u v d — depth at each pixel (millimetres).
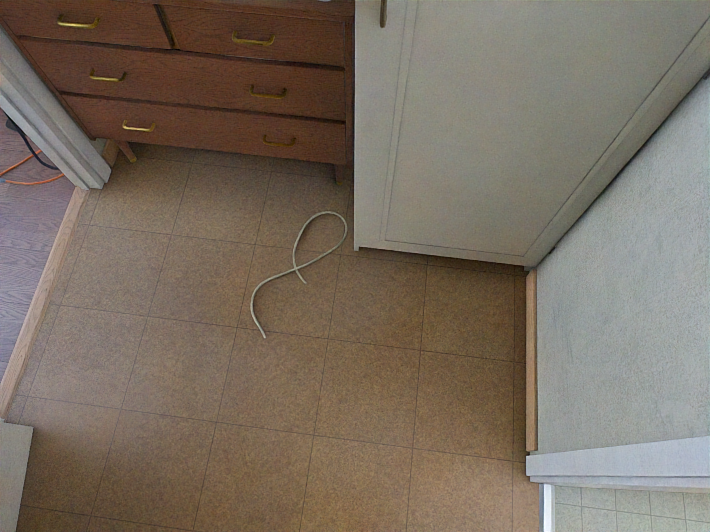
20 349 1623
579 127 1019
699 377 789
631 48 828
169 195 1844
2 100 1401
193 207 1826
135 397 1574
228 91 1388
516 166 1167
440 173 1232
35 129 1527
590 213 1285
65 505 1458
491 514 1458
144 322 1665
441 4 798
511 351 1637
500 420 1556
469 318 1678
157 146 1924
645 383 940
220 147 1645
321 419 1554
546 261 1578
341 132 1494
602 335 1139
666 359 883
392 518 1452
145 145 1925
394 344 1643
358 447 1524
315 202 1837
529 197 1281
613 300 1106
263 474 1494
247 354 1628
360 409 1566
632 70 870
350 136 1508
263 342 1643
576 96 943
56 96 1541
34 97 1435
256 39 1204
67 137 1608
